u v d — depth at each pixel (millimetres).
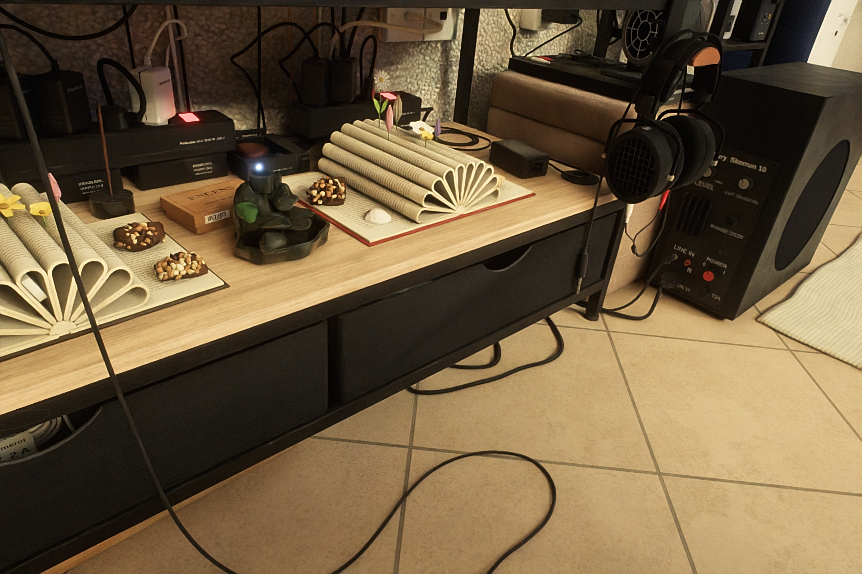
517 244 740
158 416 491
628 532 639
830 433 808
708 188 983
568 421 783
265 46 847
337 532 607
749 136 916
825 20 2028
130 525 518
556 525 638
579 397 828
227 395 532
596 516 653
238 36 816
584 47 1350
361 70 944
